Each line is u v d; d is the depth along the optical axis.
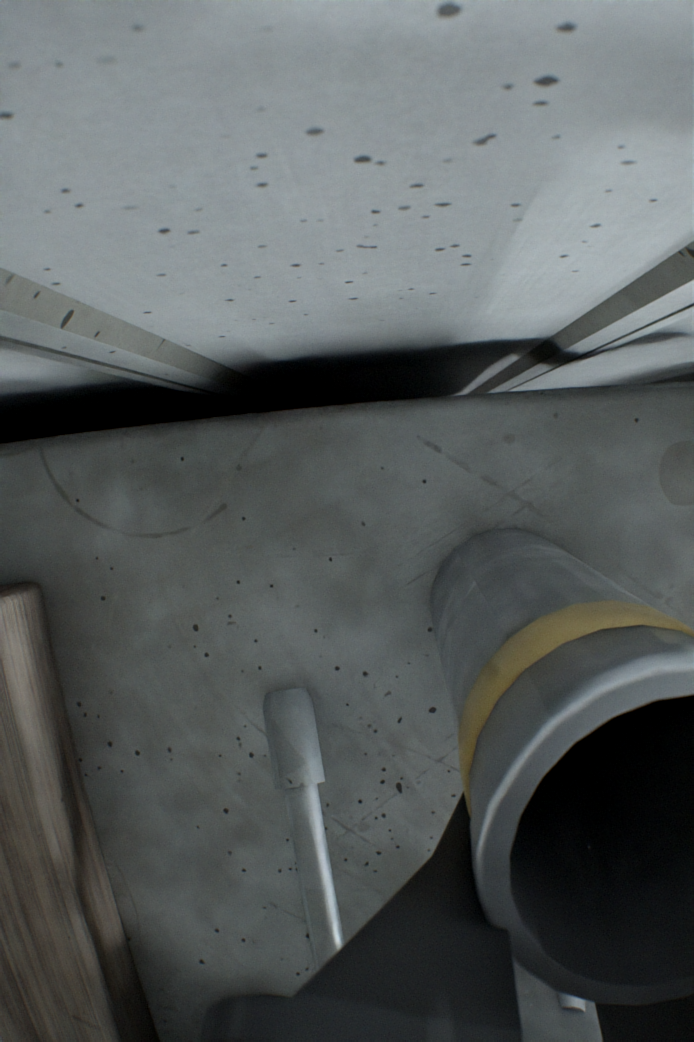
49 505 0.233
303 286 0.130
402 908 0.083
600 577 0.146
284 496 0.230
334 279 0.126
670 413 0.222
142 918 0.250
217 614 0.235
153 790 0.243
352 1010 0.062
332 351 0.223
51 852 0.214
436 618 0.198
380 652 0.234
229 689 0.238
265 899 0.246
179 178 0.071
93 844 0.240
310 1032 0.059
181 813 0.244
